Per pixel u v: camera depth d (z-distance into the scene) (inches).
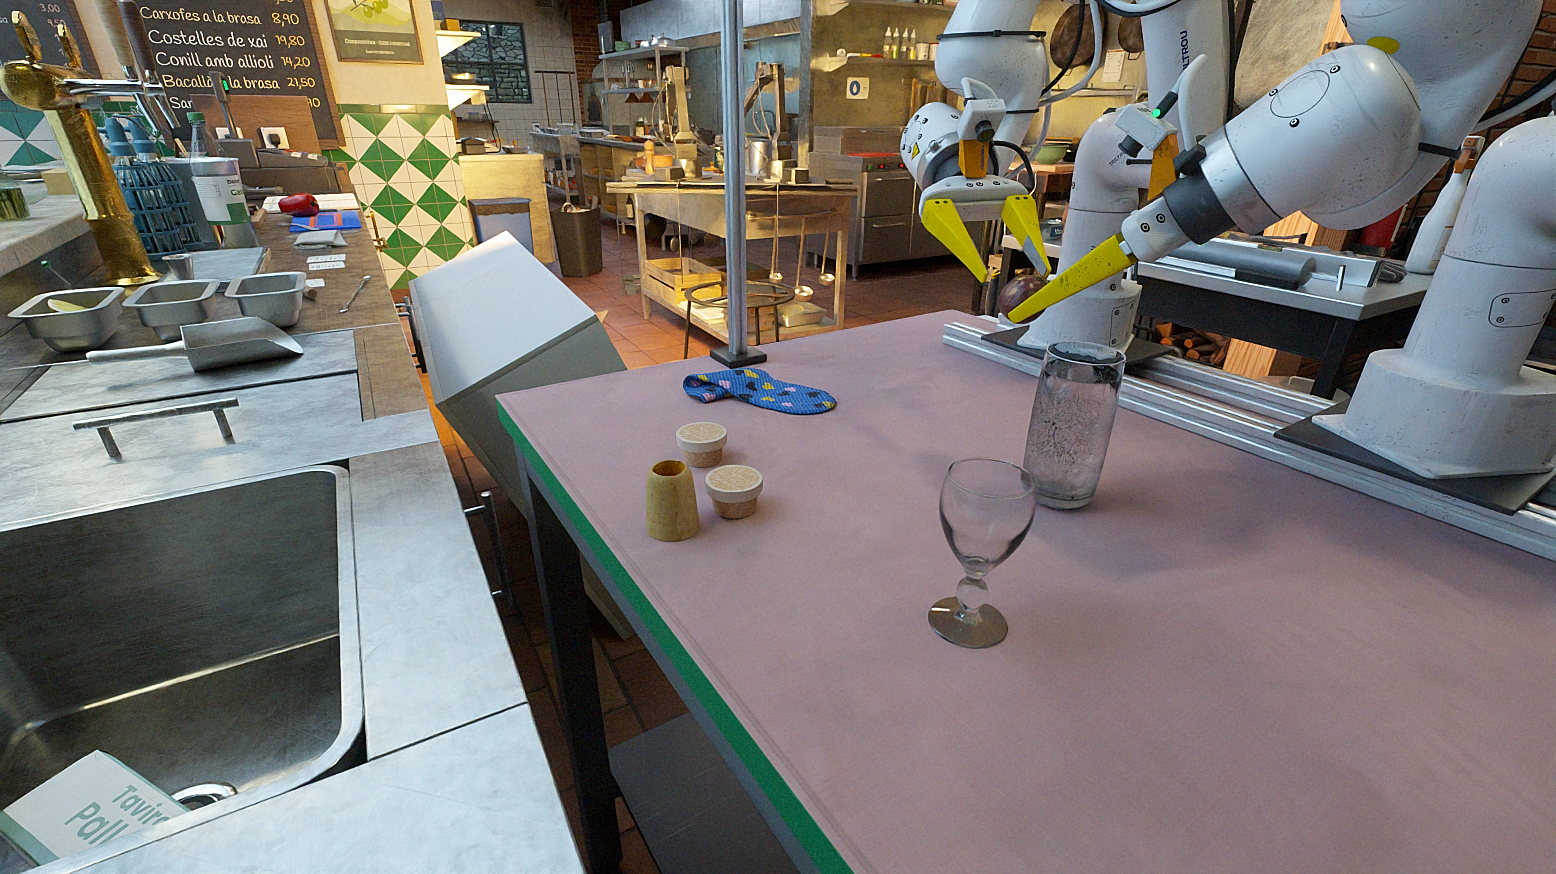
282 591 29.03
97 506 25.32
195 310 42.39
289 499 27.96
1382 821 13.71
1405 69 16.44
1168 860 12.96
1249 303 56.49
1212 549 22.21
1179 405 30.45
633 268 227.93
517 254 78.21
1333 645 18.25
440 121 173.78
